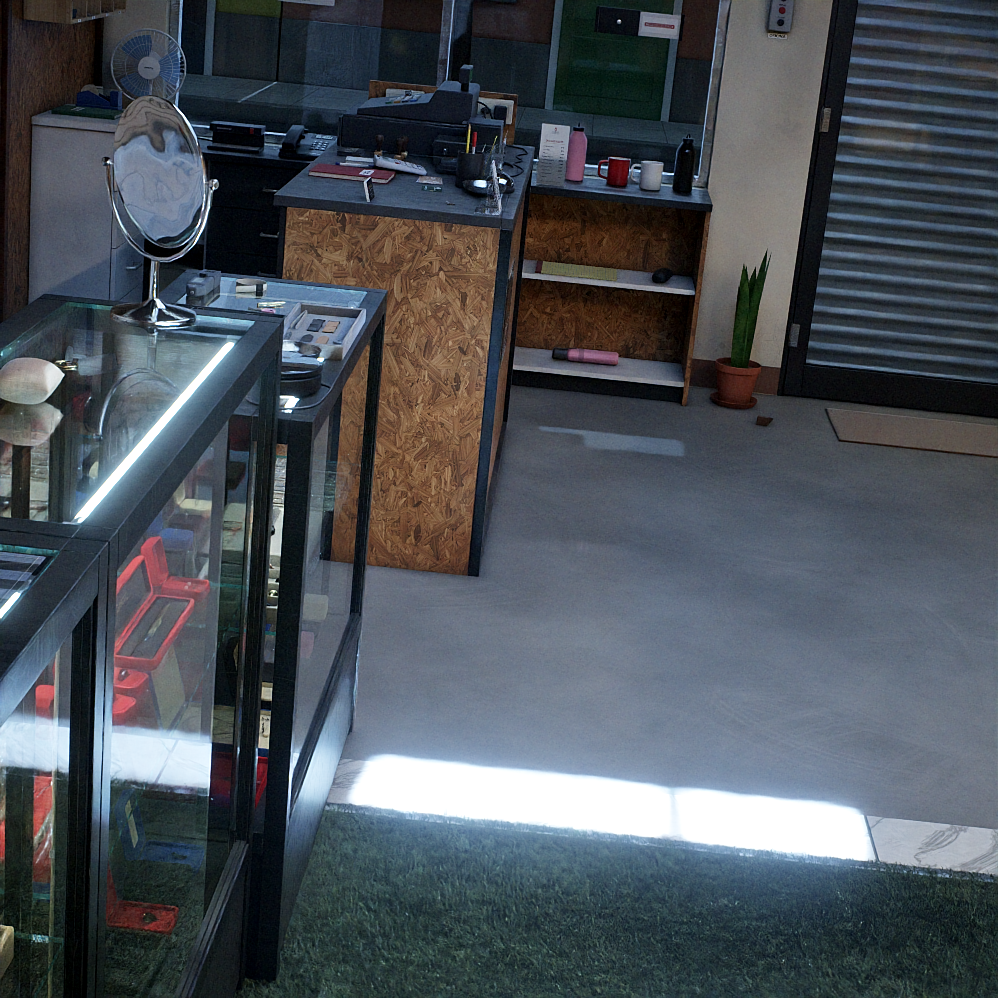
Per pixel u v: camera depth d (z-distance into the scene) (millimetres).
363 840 3510
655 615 4808
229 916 2808
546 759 3937
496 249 4692
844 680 4510
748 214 6989
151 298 2623
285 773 2916
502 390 5929
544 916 3321
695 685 4394
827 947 3295
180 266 6974
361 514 3802
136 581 2629
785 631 4787
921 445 6662
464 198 4908
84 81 6803
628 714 4198
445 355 4780
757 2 6759
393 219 4683
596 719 4156
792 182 6945
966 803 3924
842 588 5143
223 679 3507
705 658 4560
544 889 3403
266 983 3032
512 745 3987
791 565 5288
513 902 3355
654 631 4700
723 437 6532
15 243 6168
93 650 1736
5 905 1839
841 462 6368
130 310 2608
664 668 4475
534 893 3396
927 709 4387
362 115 5575
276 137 7062
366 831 3559
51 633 1565
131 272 6574
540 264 6952
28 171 6227
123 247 6416
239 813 2899
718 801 3818
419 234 4691
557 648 4532
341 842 3492
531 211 7015
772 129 6891
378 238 4699
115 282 6355
